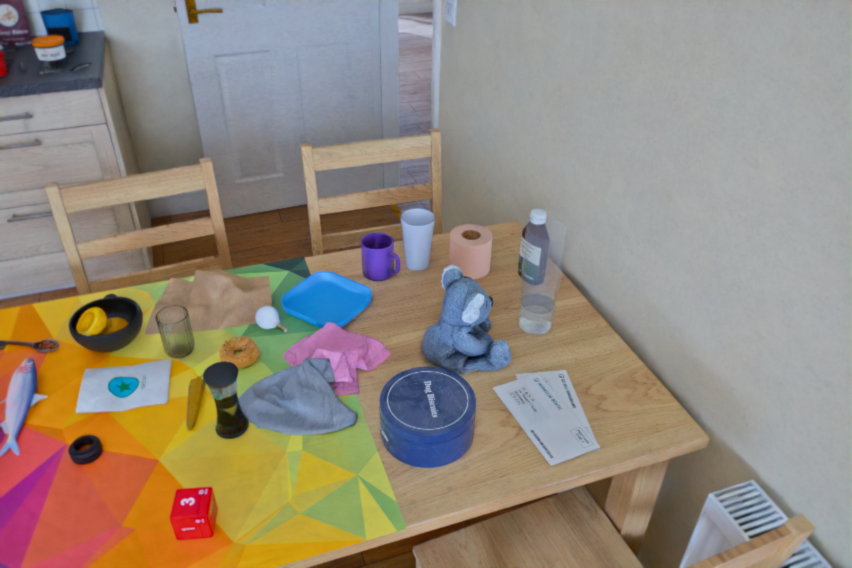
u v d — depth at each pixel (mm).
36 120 2480
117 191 1817
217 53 2976
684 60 1255
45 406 1362
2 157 2518
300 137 3329
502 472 1247
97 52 2659
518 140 1961
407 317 1608
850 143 967
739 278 1225
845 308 1025
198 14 2863
